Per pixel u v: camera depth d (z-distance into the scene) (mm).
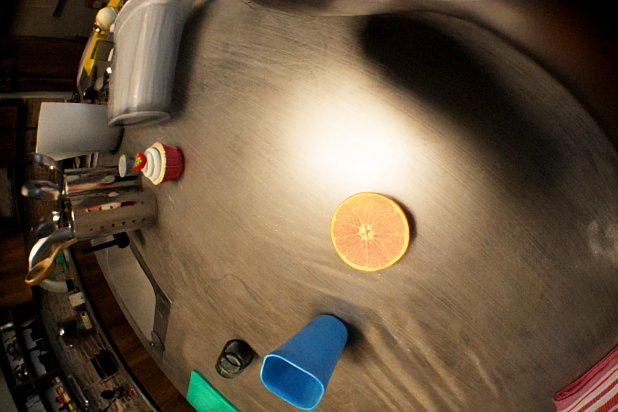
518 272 173
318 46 224
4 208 1095
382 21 189
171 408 1247
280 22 237
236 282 329
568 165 135
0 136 685
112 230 321
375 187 226
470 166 184
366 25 197
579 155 127
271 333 317
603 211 117
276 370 217
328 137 238
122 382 1453
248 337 342
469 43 158
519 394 171
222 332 371
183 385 542
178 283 408
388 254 197
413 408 239
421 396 232
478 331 196
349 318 259
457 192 193
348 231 211
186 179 346
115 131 438
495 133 168
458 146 186
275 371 215
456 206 195
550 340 155
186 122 331
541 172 152
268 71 255
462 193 191
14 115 765
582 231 134
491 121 167
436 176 199
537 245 162
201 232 347
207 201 330
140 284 720
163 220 397
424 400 231
